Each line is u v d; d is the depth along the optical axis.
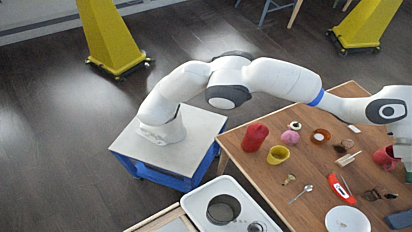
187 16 2.835
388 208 1.104
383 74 2.506
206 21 2.805
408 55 2.665
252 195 1.823
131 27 2.699
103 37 1.897
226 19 2.838
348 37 2.481
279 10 2.968
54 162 1.885
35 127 2.029
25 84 2.246
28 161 1.880
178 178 1.617
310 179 1.157
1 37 2.413
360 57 2.617
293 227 1.046
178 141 1.294
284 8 2.992
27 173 1.833
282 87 0.705
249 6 2.982
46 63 2.384
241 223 1.054
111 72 2.197
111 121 2.089
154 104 0.960
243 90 0.720
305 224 1.054
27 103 2.143
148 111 0.949
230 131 1.269
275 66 0.696
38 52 2.452
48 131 2.015
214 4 2.972
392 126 0.802
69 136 2.001
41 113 2.099
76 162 1.892
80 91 2.233
